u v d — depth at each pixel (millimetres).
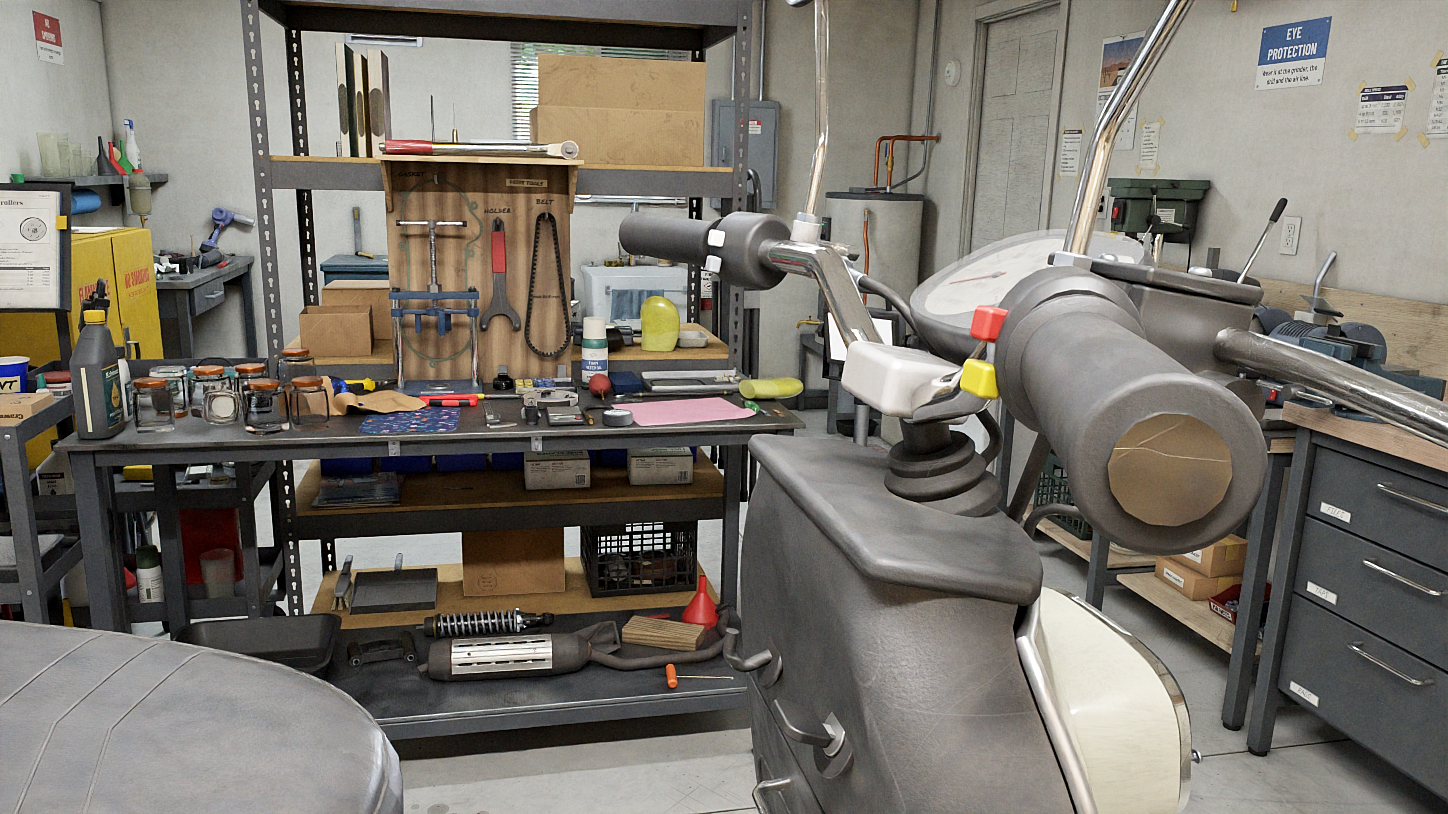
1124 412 193
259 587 2730
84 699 527
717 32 3017
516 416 2293
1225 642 2788
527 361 2643
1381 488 2177
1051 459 3721
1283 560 2477
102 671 559
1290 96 3185
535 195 2552
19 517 2023
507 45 5413
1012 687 456
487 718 2324
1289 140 3194
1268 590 3010
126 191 4564
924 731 450
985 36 5164
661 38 3192
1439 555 2094
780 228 717
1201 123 3580
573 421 2218
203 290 4409
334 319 2650
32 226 2263
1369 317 2897
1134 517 197
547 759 2495
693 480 3054
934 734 448
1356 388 273
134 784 475
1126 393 192
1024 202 4857
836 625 493
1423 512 2127
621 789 2382
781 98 5793
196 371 2186
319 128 5308
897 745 452
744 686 2460
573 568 3421
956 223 5414
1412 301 2762
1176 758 555
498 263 2558
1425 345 2727
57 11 4461
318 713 571
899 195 5479
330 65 5251
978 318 334
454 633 2698
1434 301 2722
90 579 2060
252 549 2691
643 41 3182
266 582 2835
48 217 2271
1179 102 3690
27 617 2070
